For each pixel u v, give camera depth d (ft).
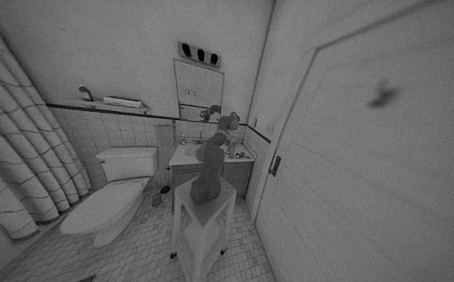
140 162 4.987
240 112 5.904
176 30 4.214
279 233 3.860
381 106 1.927
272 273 4.197
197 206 2.803
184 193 3.075
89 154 5.082
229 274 4.002
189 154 5.351
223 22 4.431
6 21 3.697
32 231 4.175
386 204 1.926
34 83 4.125
